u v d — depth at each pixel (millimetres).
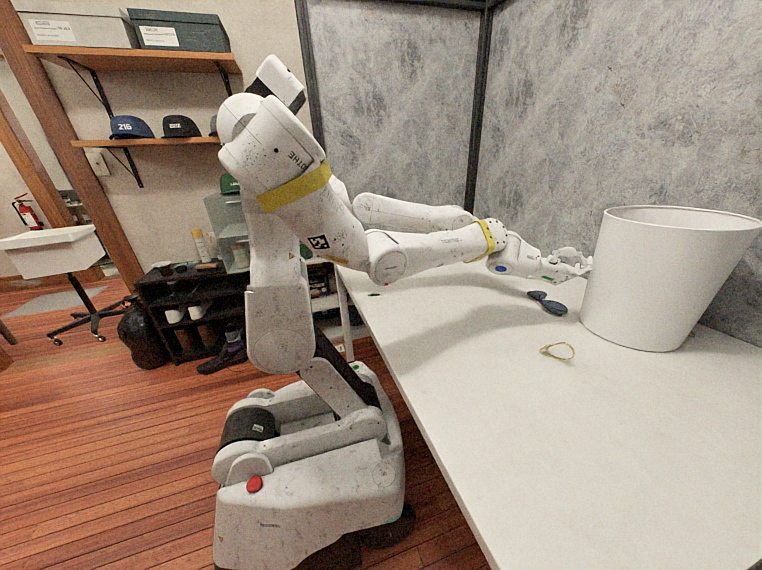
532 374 603
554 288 958
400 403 1430
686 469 416
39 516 1038
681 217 679
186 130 1373
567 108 962
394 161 1338
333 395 797
